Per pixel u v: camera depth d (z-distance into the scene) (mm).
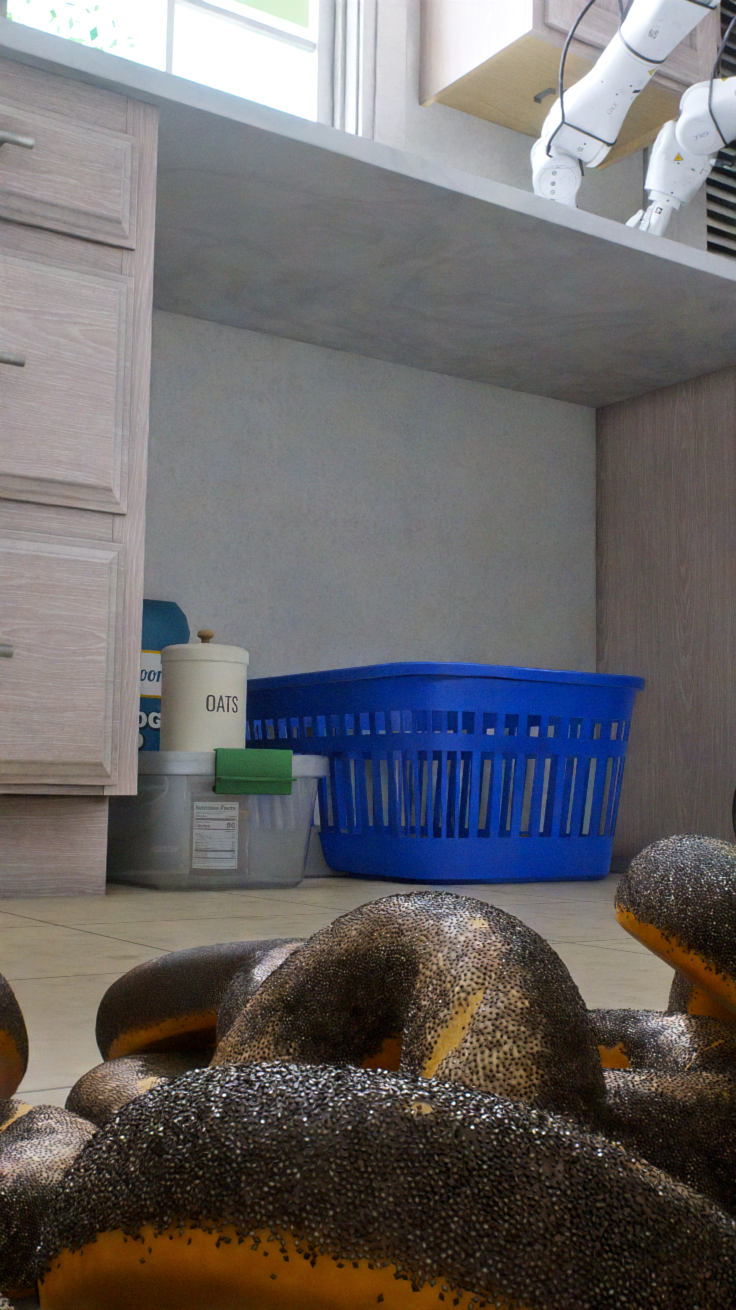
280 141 1632
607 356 2418
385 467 2448
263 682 2014
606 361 2446
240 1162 152
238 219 1858
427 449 2505
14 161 1426
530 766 2585
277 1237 145
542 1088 244
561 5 2305
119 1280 157
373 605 2411
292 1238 145
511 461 2617
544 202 1842
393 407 2468
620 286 2083
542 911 1388
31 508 1430
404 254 1971
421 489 2490
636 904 314
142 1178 158
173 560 2198
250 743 2079
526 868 1815
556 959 274
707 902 294
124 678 1474
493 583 2568
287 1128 152
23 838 1475
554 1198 144
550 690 1822
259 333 2321
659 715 2545
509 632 2581
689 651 2495
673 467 2560
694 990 387
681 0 1972
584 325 2259
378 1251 142
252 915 1300
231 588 2253
